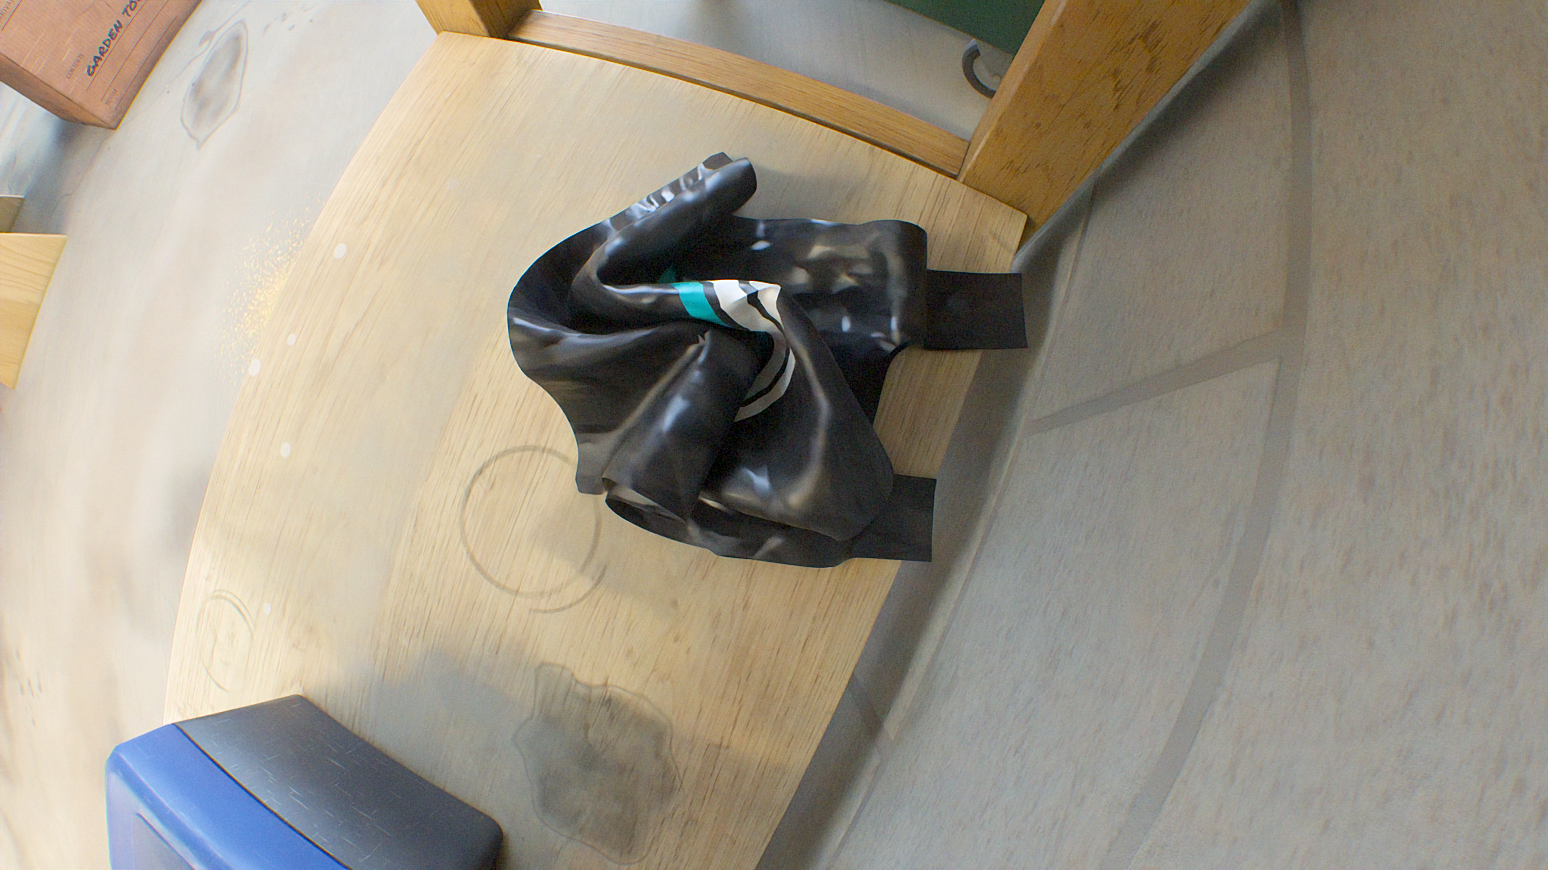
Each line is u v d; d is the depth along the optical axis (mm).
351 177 380
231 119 631
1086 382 299
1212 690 133
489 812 344
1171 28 188
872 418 350
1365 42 110
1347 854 67
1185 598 160
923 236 330
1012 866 178
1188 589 160
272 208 616
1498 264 65
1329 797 79
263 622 352
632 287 298
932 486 361
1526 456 55
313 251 375
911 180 381
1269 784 97
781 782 348
